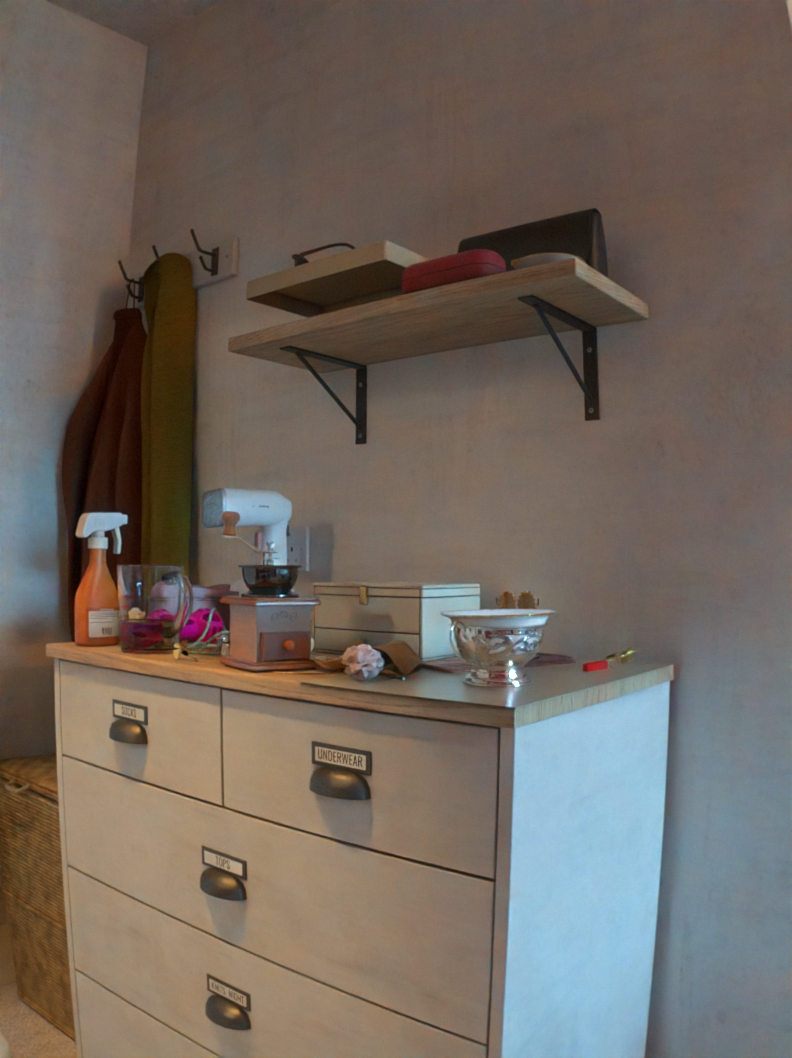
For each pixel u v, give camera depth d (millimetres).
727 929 1122
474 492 1434
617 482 1271
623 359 1268
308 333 1363
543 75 1360
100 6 1940
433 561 1483
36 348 1921
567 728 937
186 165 1985
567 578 1320
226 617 1570
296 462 1699
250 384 1794
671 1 1207
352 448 1608
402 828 936
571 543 1318
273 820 1066
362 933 967
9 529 1868
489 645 964
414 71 1541
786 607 1101
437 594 1279
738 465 1151
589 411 1298
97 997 1339
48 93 1917
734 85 1147
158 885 1222
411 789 930
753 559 1134
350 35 1653
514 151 1396
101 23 2015
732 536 1155
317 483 1661
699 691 1176
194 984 1167
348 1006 977
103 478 1905
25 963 1666
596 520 1292
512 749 852
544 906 901
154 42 2123
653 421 1236
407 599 1270
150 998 1239
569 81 1328
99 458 1914
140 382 1937
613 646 1266
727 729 1146
